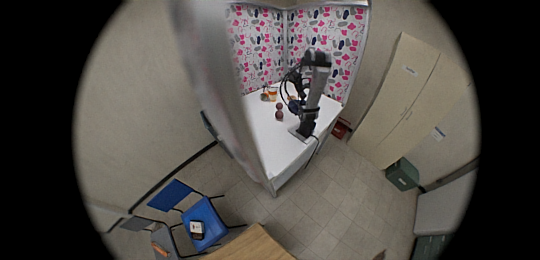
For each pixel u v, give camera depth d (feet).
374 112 3.089
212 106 0.373
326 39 1.877
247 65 2.638
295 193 3.750
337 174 4.136
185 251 1.543
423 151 1.948
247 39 2.046
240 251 0.953
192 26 0.973
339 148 5.103
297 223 2.925
